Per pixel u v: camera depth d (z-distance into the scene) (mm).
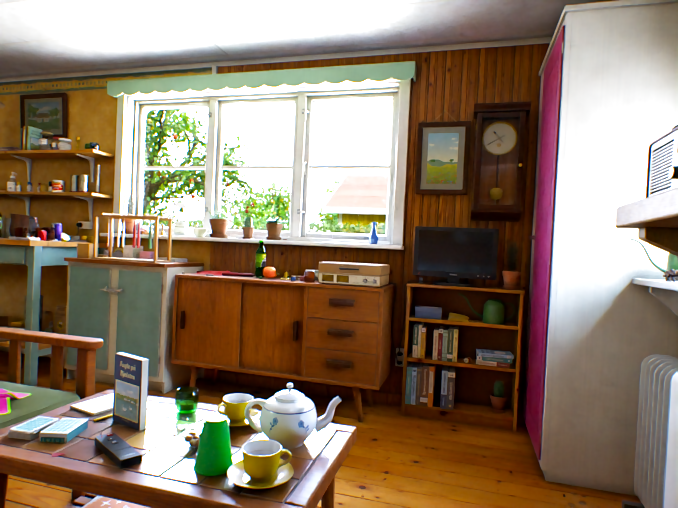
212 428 957
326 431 1205
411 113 2766
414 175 2761
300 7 2367
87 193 3186
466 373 2665
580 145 1881
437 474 1938
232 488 900
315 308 2511
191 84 3072
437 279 2727
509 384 2601
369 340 2430
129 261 2813
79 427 1115
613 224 1850
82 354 1610
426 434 2364
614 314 1851
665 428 1441
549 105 2156
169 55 3054
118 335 2858
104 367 2888
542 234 2162
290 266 2980
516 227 2606
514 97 2605
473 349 2653
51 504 1588
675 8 1788
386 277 2595
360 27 2547
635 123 1827
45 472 955
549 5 2238
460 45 2682
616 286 1849
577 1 2192
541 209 2220
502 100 2623
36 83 3556
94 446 1054
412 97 2762
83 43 2930
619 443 1849
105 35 2800
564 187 1898
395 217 2773
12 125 3624
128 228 3235
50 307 3531
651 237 994
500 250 2629
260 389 2979
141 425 1153
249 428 1200
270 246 3016
